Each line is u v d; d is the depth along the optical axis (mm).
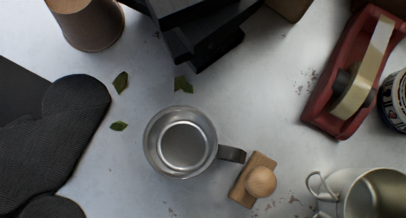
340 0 447
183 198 407
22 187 388
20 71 419
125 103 421
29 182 389
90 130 407
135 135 416
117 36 429
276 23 440
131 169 410
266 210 407
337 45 425
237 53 433
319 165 416
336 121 402
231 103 424
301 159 416
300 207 408
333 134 411
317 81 431
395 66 436
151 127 337
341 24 442
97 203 403
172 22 272
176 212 404
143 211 403
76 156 400
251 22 439
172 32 344
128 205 404
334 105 381
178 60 354
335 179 377
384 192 393
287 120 423
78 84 417
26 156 389
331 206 354
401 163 419
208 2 264
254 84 428
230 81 428
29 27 431
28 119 401
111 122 417
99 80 424
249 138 418
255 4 294
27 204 394
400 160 419
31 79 418
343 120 388
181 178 327
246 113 423
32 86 417
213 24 286
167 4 257
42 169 388
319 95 385
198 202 406
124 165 410
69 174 397
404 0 387
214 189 409
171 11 256
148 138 338
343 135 396
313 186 412
